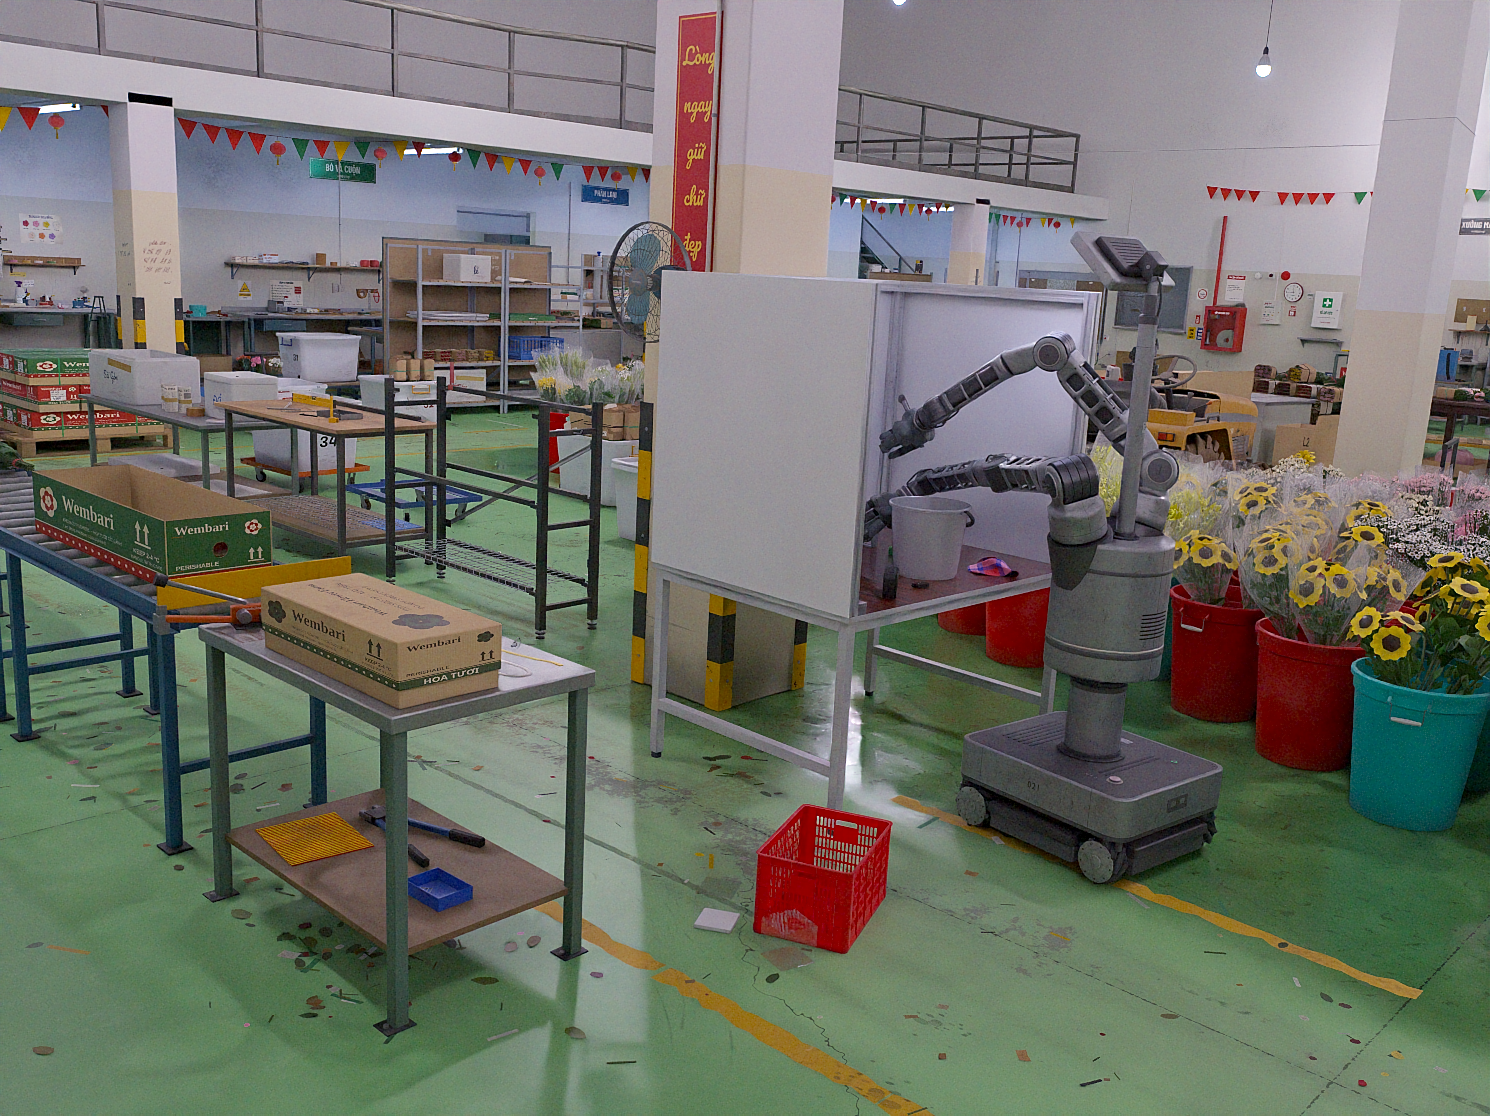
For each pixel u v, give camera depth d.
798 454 4.034
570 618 6.467
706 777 4.564
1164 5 21.878
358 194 16.640
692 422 4.351
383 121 12.954
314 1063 2.863
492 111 13.817
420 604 3.148
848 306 3.828
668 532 4.499
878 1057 2.993
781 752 4.260
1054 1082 2.934
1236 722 5.436
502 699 3.027
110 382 8.807
